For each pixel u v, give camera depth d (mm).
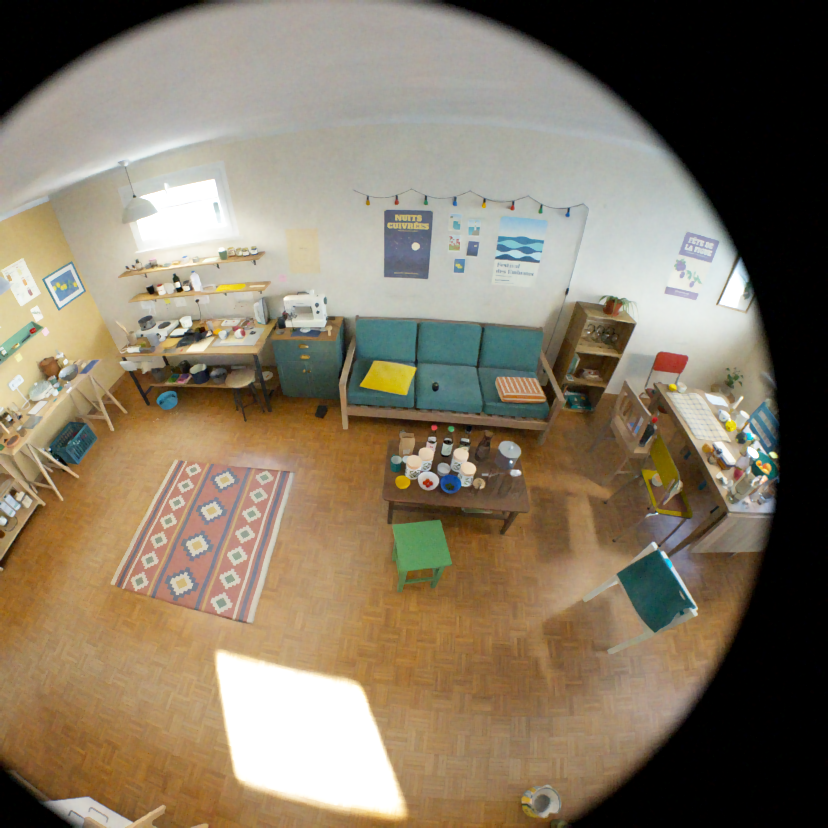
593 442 2695
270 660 1950
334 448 3129
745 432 1766
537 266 2510
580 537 2239
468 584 2150
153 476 3110
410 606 2104
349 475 2901
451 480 2247
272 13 257
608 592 1921
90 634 2090
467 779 1361
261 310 3232
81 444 3357
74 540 2668
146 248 3097
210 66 431
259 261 3043
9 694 1733
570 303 2650
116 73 334
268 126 2099
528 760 1363
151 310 3674
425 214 2451
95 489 3063
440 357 3128
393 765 1473
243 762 1537
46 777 1376
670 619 1153
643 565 1345
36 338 3005
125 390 4204
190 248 3042
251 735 1643
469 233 2476
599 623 1799
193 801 1376
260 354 3870
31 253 2730
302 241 2830
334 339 3009
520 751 1407
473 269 2689
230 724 1689
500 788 1292
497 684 1690
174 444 3384
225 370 3755
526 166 1979
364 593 2201
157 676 1894
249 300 3376
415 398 2932
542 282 2597
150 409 3844
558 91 649
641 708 1374
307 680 1850
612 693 1489
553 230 2260
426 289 2928
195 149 2330
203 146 2307
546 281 2579
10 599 2273
